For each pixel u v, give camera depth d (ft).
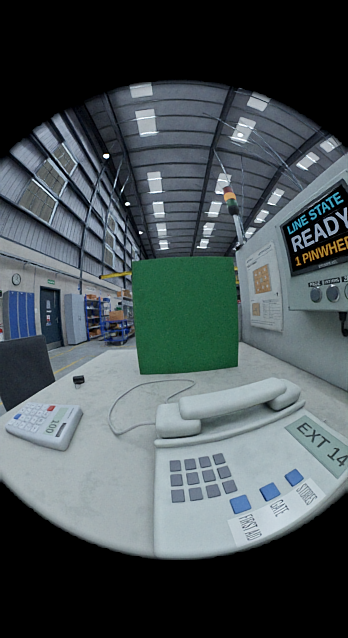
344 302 0.381
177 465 0.268
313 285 0.596
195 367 1.232
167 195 32.828
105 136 8.523
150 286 1.180
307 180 15.563
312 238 0.499
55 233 11.006
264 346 1.530
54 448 0.273
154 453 0.402
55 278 11.994
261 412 0.460
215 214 42.269
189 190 30.904
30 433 0.253
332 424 0.265
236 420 0.451
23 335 6.683
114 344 14.775
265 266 1.360
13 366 1.239
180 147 15.901
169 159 19.680
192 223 47.704
